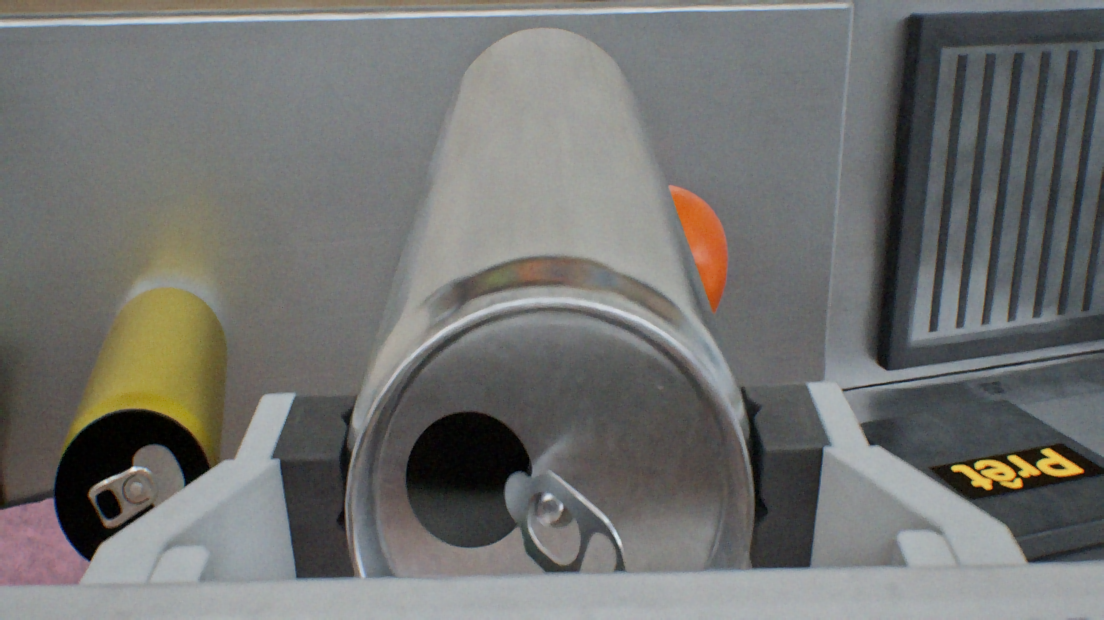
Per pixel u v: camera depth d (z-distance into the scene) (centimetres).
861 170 71.6
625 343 12.0
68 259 41.9
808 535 13.2
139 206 42.2
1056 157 74.6
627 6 46.7
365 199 45.1
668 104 48.4
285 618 9.0
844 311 74.4
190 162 42.4
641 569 13.2
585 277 11.7
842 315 74.4
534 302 11.3
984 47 70.1
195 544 11.5
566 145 15.9
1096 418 71.5
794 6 49.2
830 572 9.5
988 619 8.8
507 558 13.1
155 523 11.4
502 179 14.7
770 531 13.2
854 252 73.2
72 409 43.5
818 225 52.9
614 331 11.9
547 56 21.8
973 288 75.5
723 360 12.4
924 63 69.0
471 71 23.9
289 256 44.7
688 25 47.7
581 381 12.1
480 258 12.2
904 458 62.4
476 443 19.0
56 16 39.6
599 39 46.5
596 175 14.9
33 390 42.8
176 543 11.3
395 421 12.3
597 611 9.0
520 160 15.3
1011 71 71.4
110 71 40.5
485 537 16.8
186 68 41.4
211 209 43.1
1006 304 76.9
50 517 44.0
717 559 13.2
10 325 41.9
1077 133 74.7
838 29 50.2
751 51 49.1
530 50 22.4
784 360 54.5
